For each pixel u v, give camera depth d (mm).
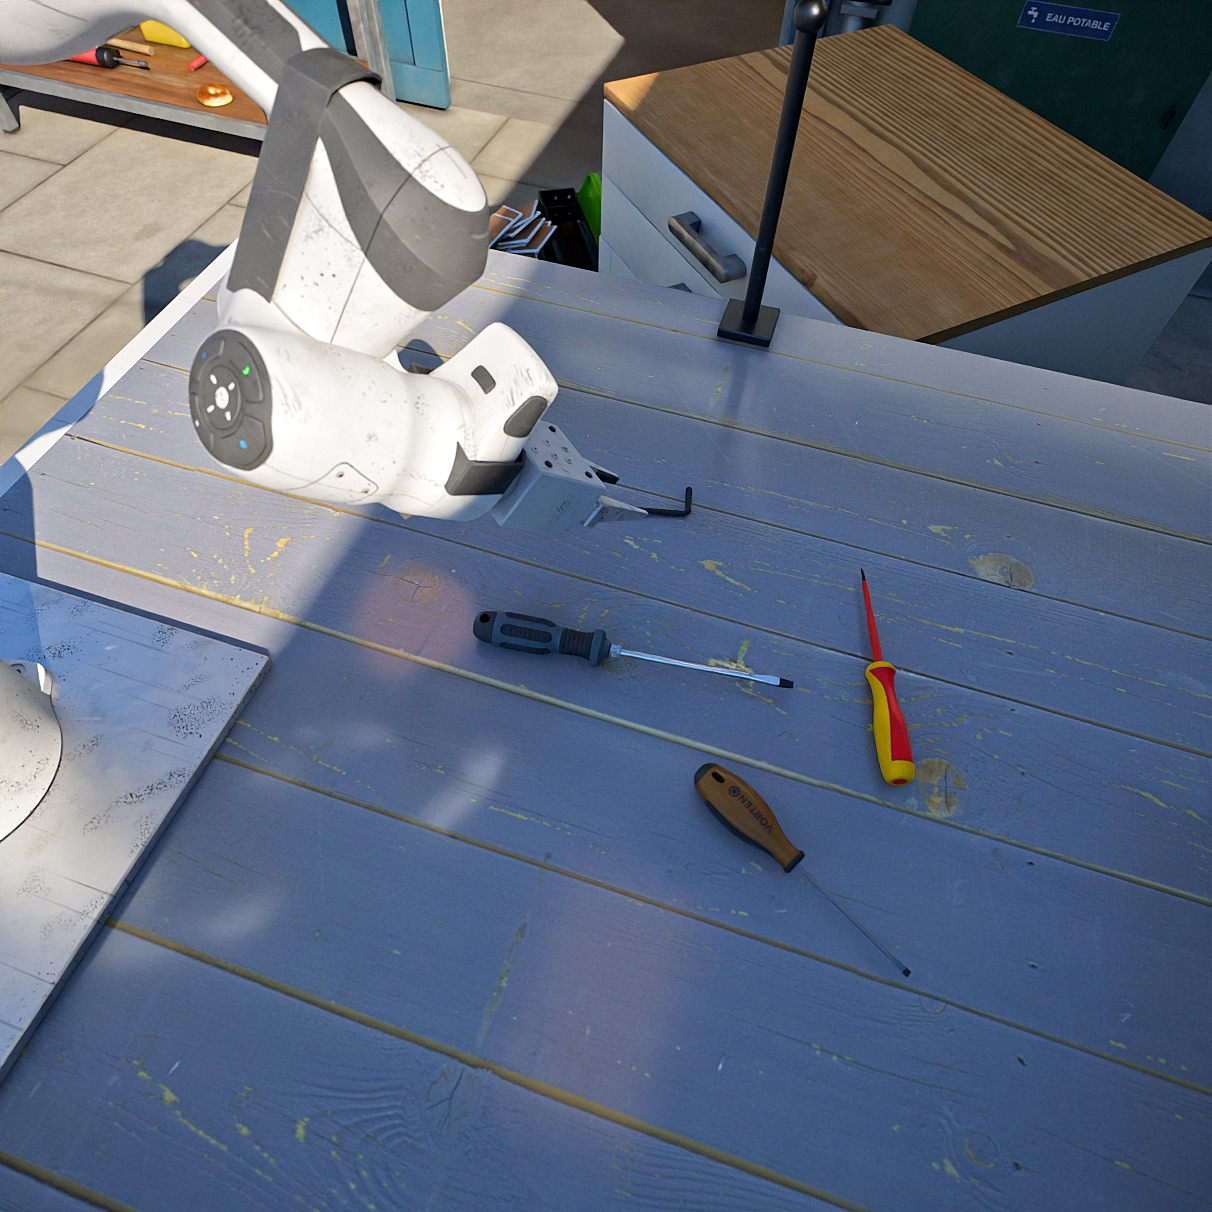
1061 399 880
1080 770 636
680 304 957
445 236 429
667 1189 479
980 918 571
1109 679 683
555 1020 528
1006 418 861
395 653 680
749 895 575
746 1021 530
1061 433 850
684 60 3196
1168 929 570
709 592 723
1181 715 665
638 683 669
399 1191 475
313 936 553
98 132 2771
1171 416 869
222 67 406
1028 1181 485
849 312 1040
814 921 567
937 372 900
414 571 728
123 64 2627
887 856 594
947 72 1437
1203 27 1913
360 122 410
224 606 702
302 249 437
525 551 744
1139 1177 488
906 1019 533
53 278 2310
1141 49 1981
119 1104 496
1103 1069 520
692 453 820
